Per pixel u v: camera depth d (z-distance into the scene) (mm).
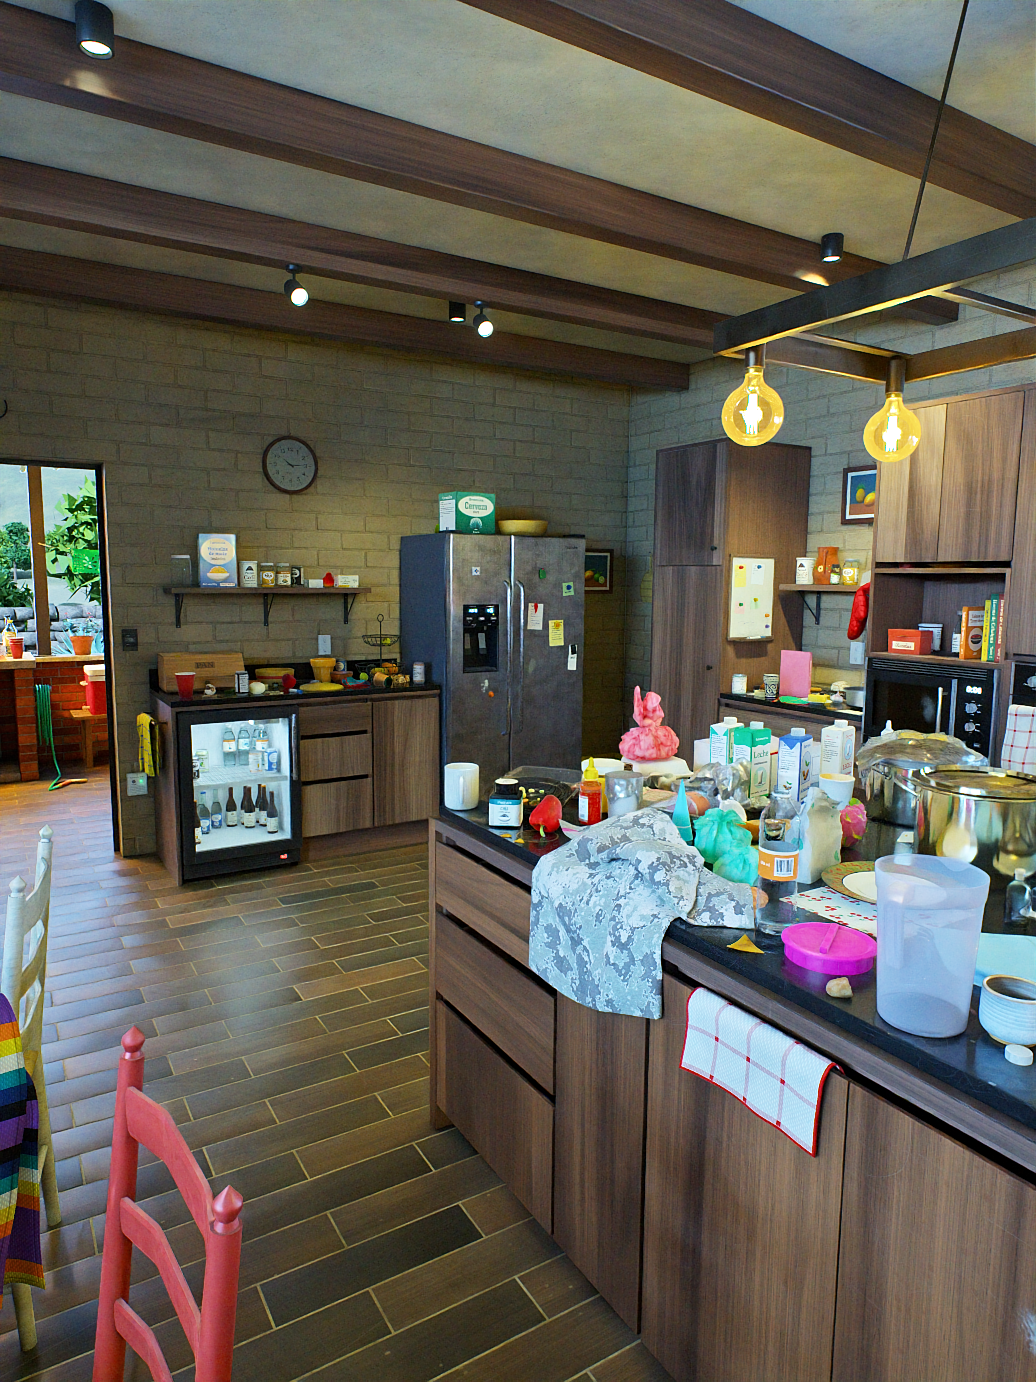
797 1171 1323
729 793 2152
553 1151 1928
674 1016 1546
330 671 5065
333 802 4725
